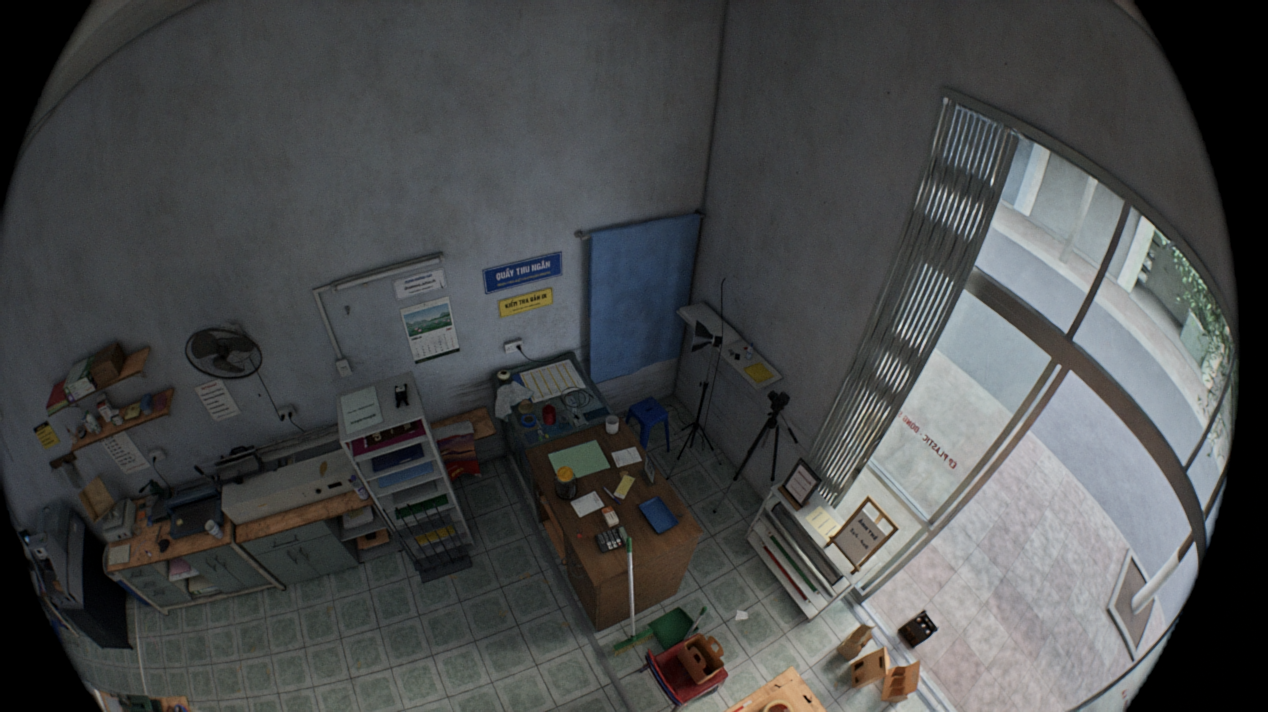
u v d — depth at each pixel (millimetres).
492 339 3012
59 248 1128
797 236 2484
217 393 2185
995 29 1088
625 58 2273
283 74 1527
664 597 2815
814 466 2846
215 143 1517
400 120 1951
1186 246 609
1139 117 657
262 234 1897
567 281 3025
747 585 2947
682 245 3177
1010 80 1140
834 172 2111
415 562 2831
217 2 1121
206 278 1832
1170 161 576
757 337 3062
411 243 2363
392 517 2626
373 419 2163
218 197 1665
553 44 2061
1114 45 604
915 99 1564
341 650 2377
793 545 2778
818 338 2560
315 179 1900
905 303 1960
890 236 1936
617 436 2812
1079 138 968
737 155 2701
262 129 1619
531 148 2370
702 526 3317
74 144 940
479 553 3073
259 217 1843
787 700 1167
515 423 2905
